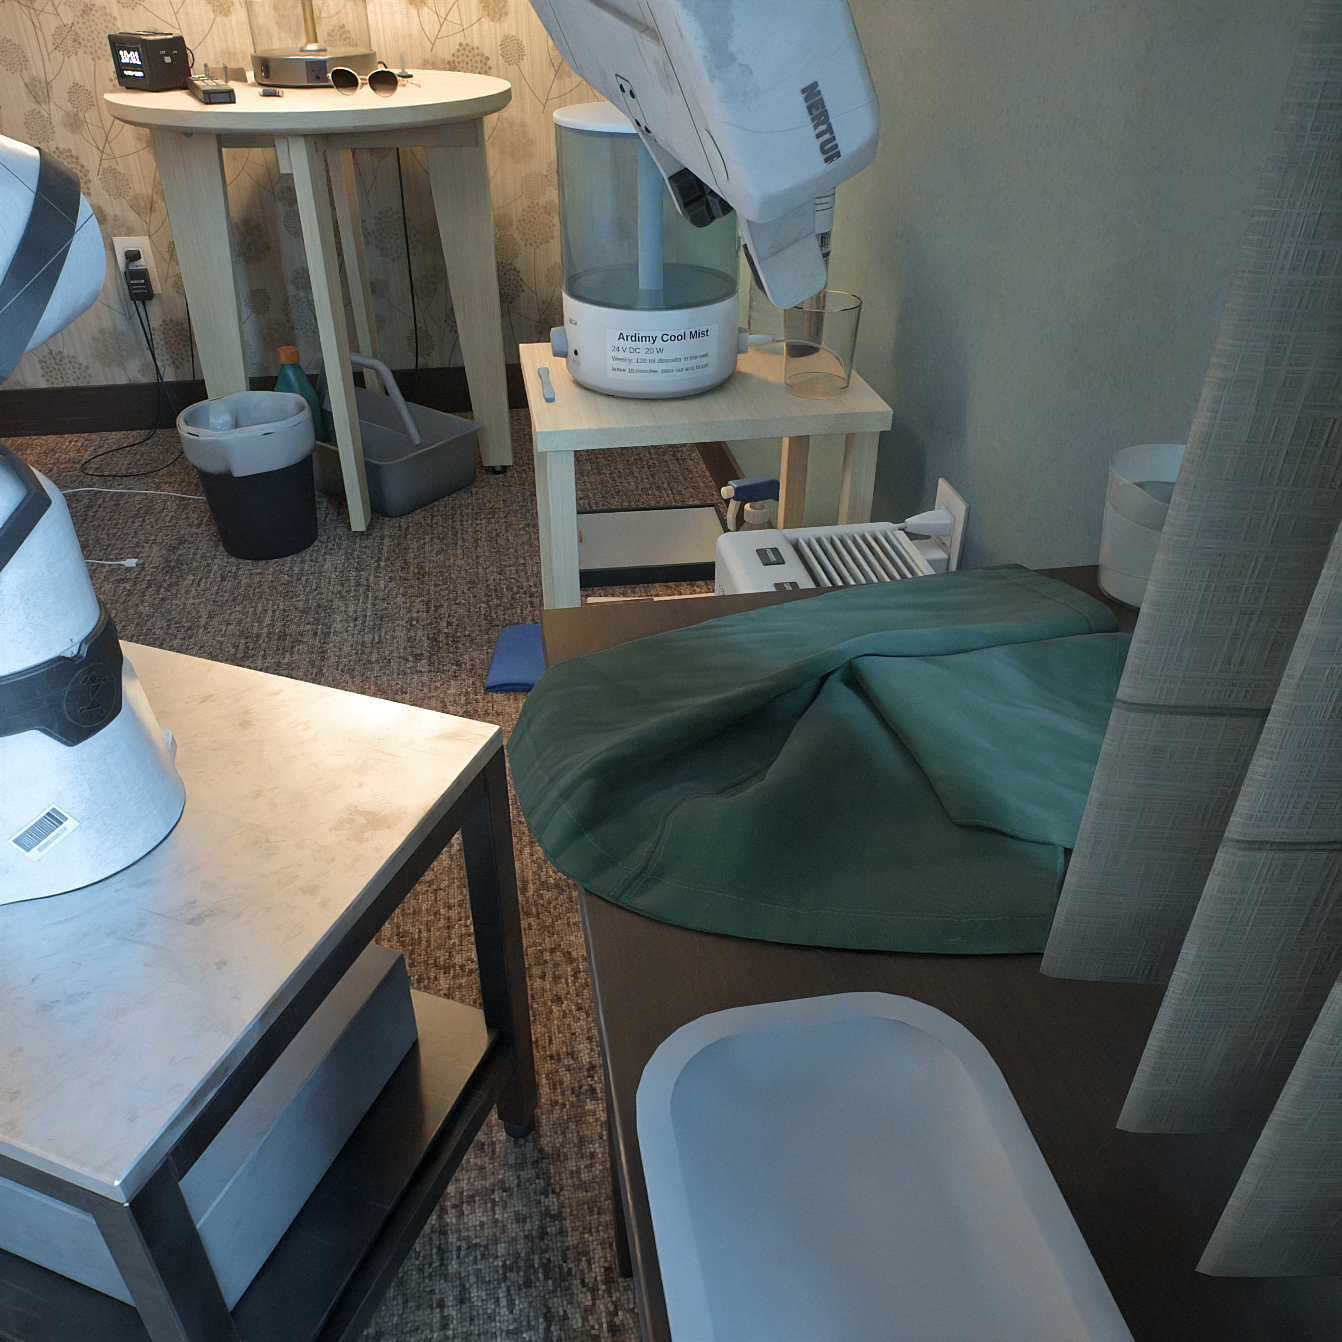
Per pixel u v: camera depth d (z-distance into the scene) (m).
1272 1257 0.261
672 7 0.231
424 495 2.160
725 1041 0.367
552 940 1.234
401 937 1.237
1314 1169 0.242
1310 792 0.235
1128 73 0.776
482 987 0.926
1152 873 0.317
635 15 0.275
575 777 0.486
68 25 2.106
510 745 0.573
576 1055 1.107
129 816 0.678
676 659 0.587
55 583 0.606
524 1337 0.883
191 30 2.142
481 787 0.792
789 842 0.454
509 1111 1.008
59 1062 0.561
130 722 0.681
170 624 1.803
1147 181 0.766
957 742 0.500
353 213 2.218
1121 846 0.312
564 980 1.186
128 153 2.234
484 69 2.257
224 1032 0.577
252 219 2.334
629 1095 0.369
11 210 0.548
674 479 2.290
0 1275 0.773
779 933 0.426
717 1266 0.311
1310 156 0.216
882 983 0.409
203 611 1.838
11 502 0.570
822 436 1.555
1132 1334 0.306
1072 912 0.327
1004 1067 0.378
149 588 1.903
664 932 0.430
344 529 2.094
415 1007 0.968
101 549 2.025
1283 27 0.628
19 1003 0.592
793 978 0.411
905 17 1.144
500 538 2.063
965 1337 0.302
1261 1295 0.315
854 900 0.441
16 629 0.594
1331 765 0.231
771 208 0.258
